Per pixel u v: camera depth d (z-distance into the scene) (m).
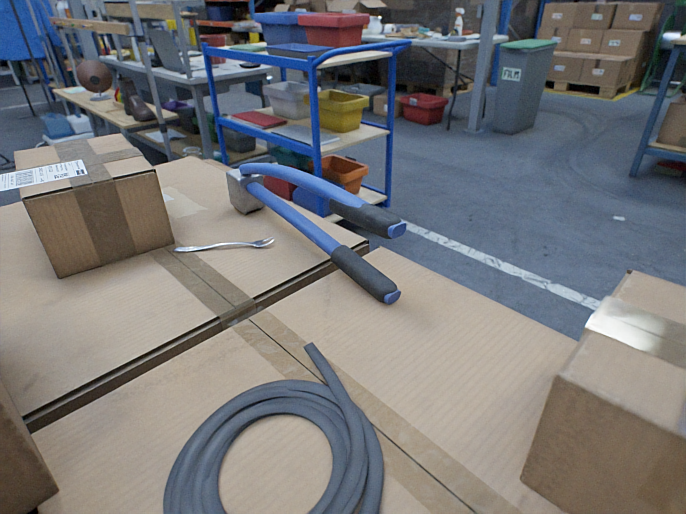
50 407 0.409
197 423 0.383
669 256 2.097
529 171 3.083
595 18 5.047
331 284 0.557
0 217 0.750
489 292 1.885
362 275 0.526
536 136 3.781
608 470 0.270
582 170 3.077
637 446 0.249
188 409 0.396
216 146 3.029
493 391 0.405
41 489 0.320
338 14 1.998
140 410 0.397
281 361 0.443
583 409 0.265
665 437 0.235
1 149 3.812
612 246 2.188
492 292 1.885
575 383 0.262
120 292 0.554
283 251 0.631
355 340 0.467
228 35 9.743
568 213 2.511
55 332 0.491
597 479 0.279
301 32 2.115
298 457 0.353
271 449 0.359
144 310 0.521
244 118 2.286
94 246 0.589
